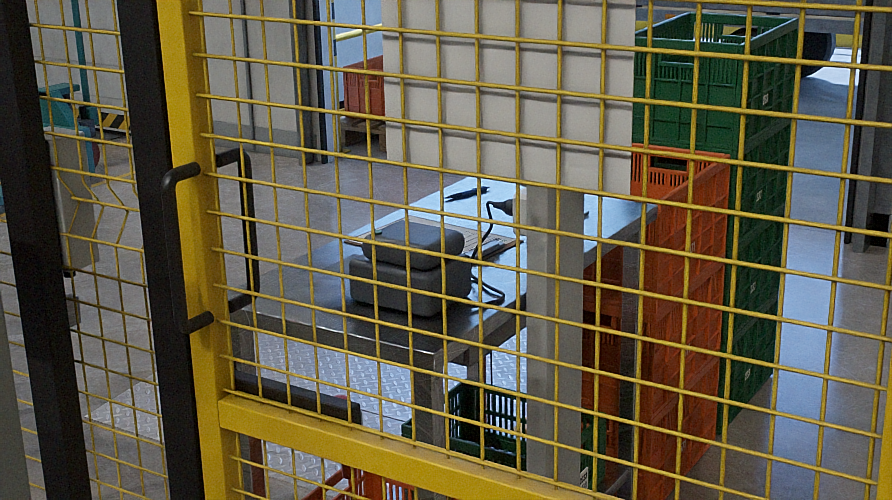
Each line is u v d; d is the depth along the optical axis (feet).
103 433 12.445
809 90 27.029
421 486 4.872
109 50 23.898
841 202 3.703
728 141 11.178
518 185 4.296
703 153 11.113
